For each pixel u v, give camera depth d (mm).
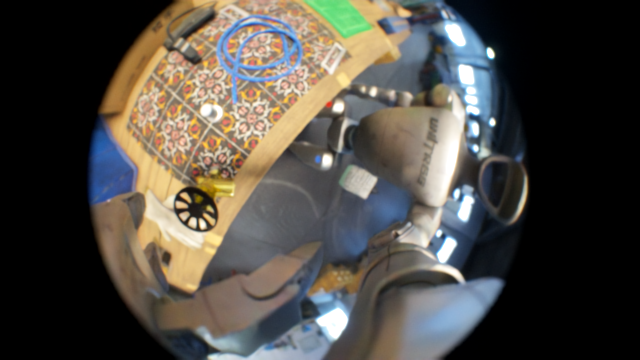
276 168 1148
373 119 286
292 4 105
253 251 1375
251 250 1357
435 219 158
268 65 176
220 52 124
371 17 173
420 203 207
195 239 225
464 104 3061
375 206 2231
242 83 178
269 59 176
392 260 54
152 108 90
